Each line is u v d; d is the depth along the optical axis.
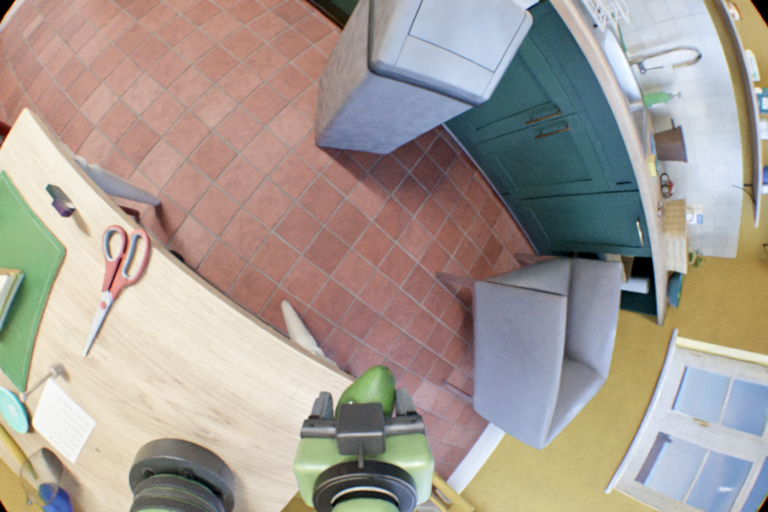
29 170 0.164
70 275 0.219
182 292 0.299
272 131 1.003
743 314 0.692
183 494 0.216
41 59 0.375
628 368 1.239
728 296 0.832
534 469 1.296
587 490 0.960
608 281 1.061
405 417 0.195
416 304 1.368
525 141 1.036
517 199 1.414
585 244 1.290
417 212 1.331
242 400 0.340
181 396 0.299
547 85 0.745
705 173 0.783
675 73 0.591
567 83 0.685
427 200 1.349
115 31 0.581
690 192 0.939
